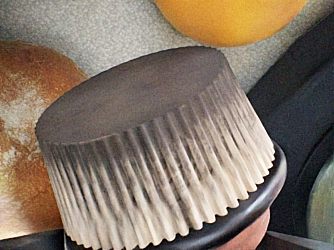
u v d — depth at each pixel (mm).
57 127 191
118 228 185
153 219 181
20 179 319
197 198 181
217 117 182
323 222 377
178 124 176
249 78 375
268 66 372
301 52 345
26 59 324
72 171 183
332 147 350
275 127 342
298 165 356
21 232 340
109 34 350
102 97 200
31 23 342
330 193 366
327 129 346
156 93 188
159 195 179
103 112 189
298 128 344
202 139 179
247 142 190
